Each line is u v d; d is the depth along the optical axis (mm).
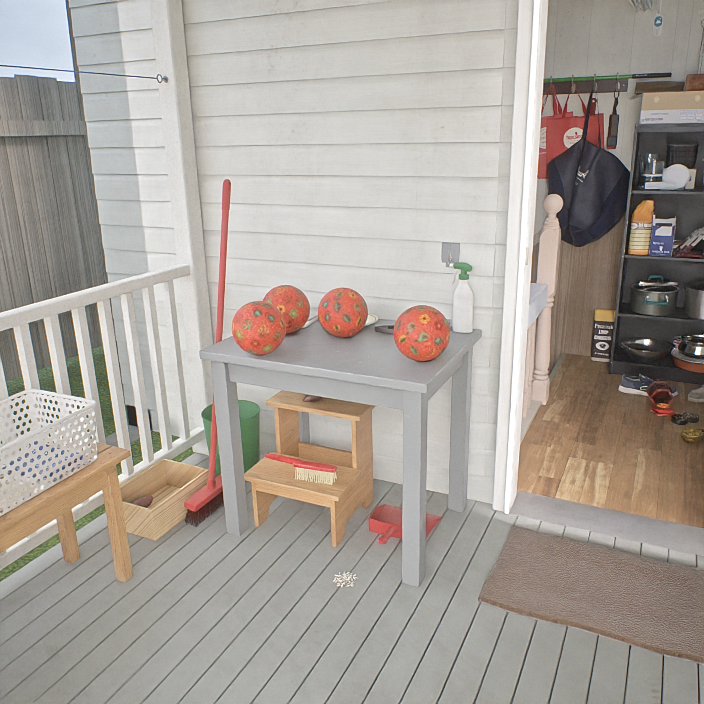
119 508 2137
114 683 1796
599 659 1844
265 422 3008
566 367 4114
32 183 3950
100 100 2873
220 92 2604
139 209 2959
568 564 2236
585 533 2422
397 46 2254
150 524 2415
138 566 2288
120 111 2841
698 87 3403
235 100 2584
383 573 2226
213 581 2203
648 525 2454
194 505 2464
